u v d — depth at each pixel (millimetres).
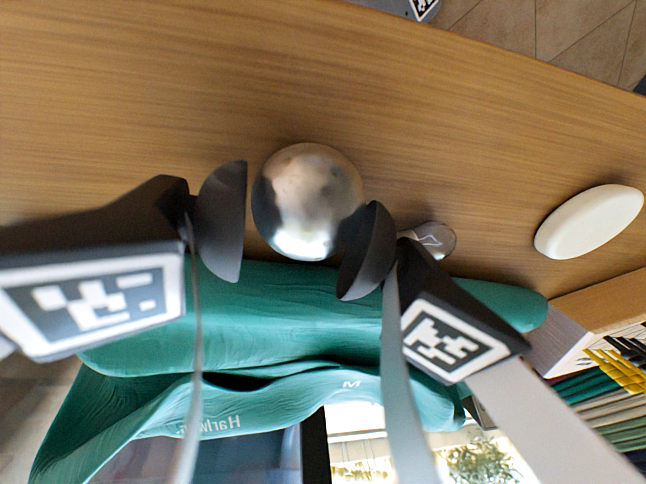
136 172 74
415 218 100
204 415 175
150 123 65
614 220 96
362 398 252
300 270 96
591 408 249
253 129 69
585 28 575
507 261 128
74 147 67
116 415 184
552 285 153
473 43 59
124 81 58
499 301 113
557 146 82
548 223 104
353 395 240
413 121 72
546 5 539
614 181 96
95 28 50
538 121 75
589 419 262
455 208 98
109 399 187
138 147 69
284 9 52
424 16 438
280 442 479
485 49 60
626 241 127
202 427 180
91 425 171
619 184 97
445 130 75
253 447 442
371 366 168
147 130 66
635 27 579
